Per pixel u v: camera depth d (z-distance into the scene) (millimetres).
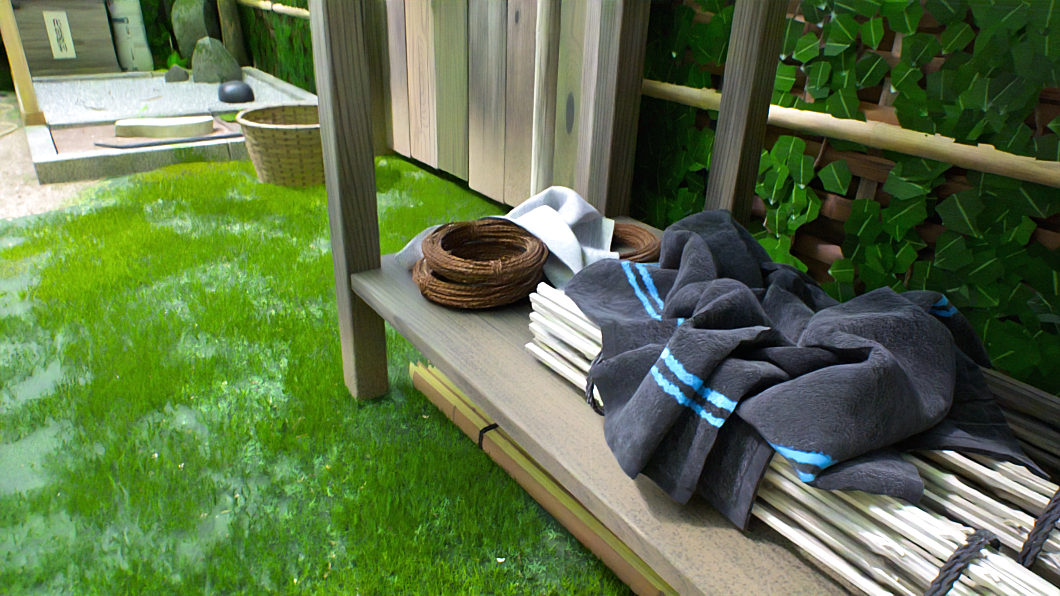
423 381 892
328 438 814
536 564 655
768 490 451
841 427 390
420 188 1698
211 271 1242
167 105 2368
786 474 432
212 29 3278
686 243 598
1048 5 743
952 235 877
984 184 837
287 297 1157
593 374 510
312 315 1081
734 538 453
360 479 759
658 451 471
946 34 833
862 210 972
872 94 958
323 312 1084
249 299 1146
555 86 969
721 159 948
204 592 615
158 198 1588
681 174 1224
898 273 967
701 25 1124
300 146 1628
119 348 973
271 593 614
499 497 738
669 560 435
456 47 1554
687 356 445
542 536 691
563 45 1254
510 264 711
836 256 1035
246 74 3012
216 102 2433
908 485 378
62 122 2019
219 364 958
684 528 459
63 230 1380
